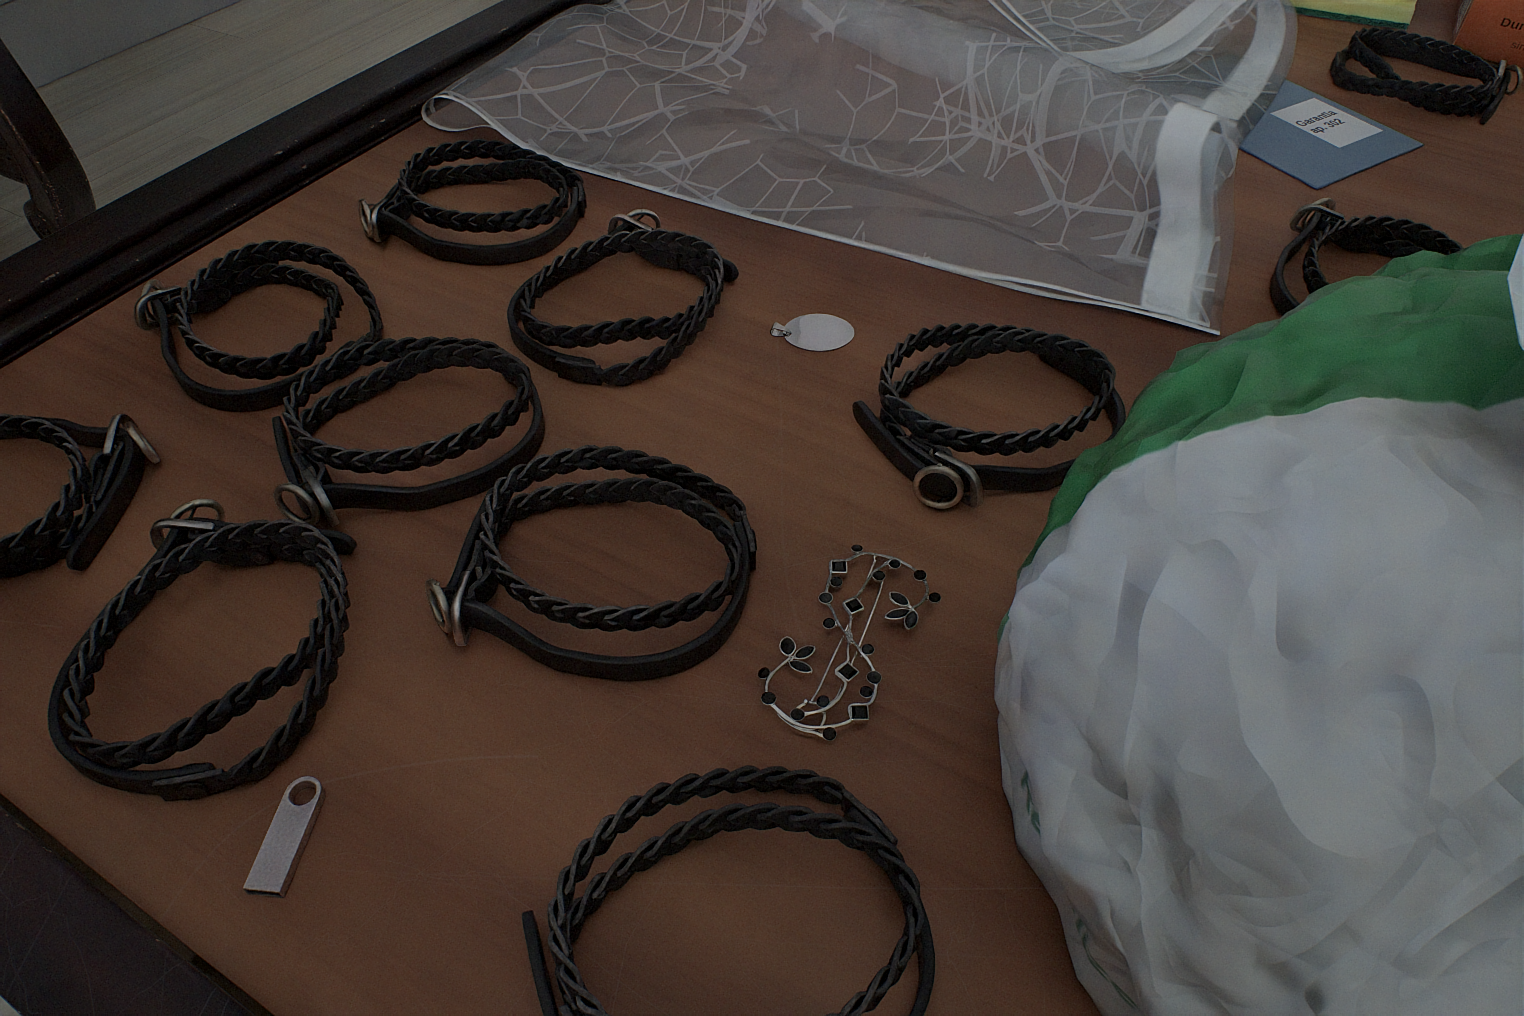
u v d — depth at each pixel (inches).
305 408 18.24
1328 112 26.50
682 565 15.72
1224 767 8.75
